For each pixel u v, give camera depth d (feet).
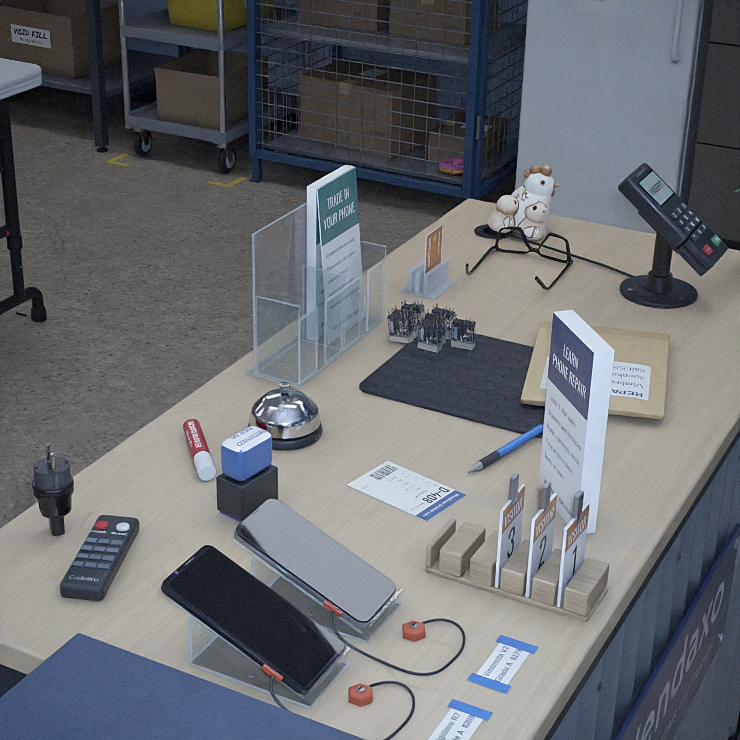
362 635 4.398
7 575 4.642
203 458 5.205
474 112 15.695
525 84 15.483
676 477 5.281
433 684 4.197
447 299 6.684
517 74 17.670
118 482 5.169
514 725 4.044
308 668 4.123
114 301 14.241
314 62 18.949
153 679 3.950
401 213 16.624
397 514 5.017
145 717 3.810
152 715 3.818
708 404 5.801
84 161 18.051
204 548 4.333
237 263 15.180
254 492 4.932
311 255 6.060
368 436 5.508
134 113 18.107
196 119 17.753
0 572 4.656
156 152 18.428
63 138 18.867
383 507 5.056
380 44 16.179
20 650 4.312
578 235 7.452
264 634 4.160
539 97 15.465
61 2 19.613
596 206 15.644
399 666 4.268
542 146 15.669
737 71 14.404
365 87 16.828
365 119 16.990
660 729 5.892
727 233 15.107
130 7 19.988
